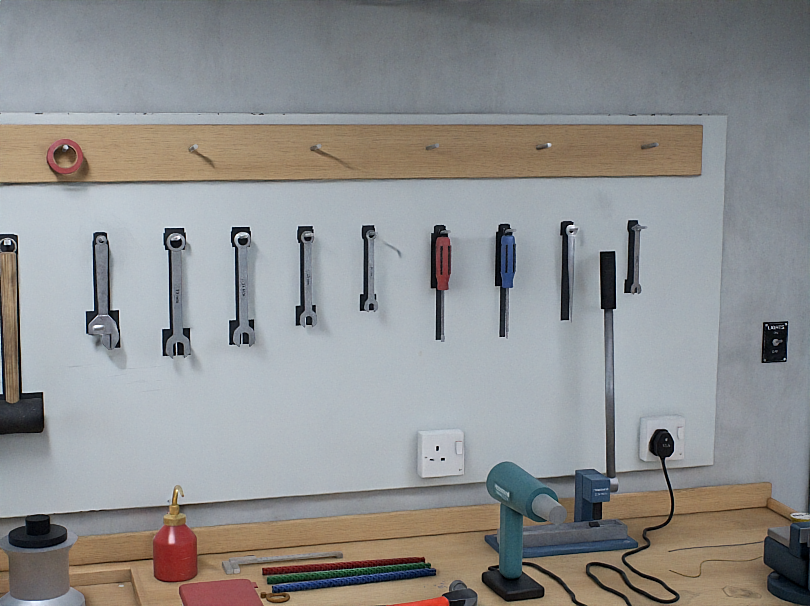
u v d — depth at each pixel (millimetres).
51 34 2460
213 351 2601
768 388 2964
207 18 2531
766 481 2995
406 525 2757
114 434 2571
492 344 2754
